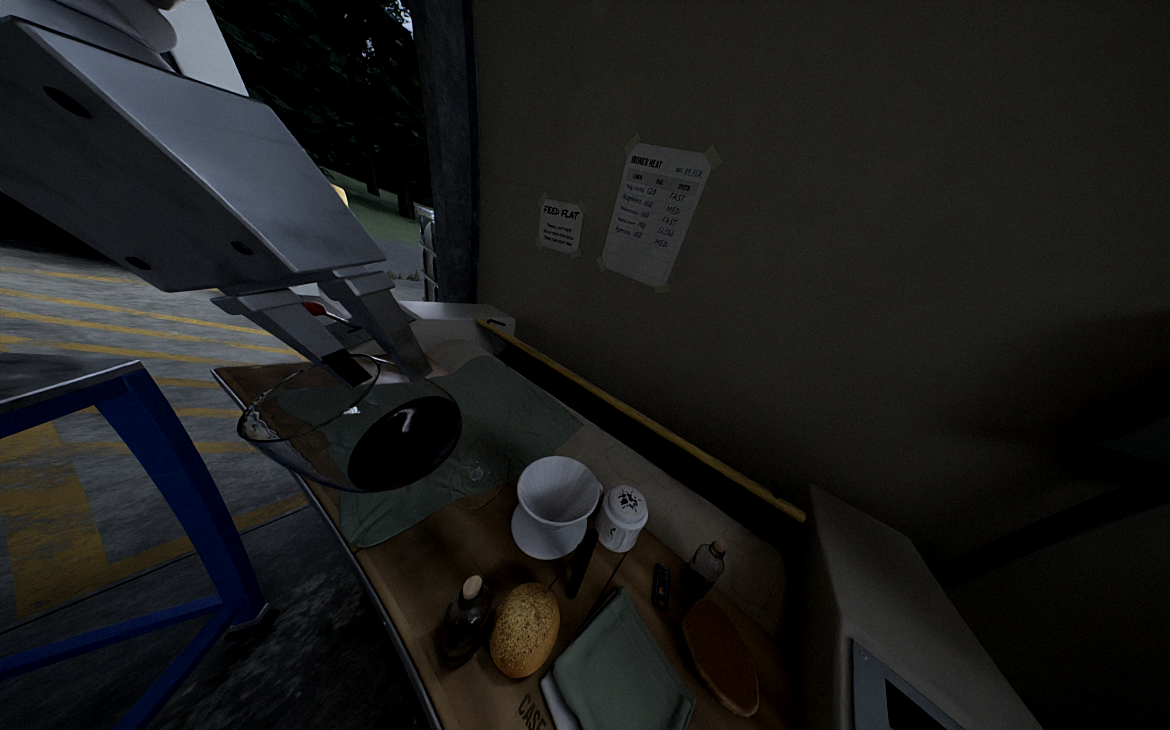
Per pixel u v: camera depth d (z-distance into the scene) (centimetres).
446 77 89.0
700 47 59.2
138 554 102.7
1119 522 48.6
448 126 93.1
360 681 86.7
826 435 62.3
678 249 69.5
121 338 179.3
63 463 121.9
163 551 103.7
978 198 46.2
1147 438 43.0
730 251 63.5
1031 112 43.6
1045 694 57.9
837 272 54.9
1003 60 44.0
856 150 50.7
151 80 14.1
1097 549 50.1
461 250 111.2
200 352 182.7
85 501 112.9
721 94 58.7
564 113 78.0
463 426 56.1
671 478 55.9
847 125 50.8
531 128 84.9
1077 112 42.5
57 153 15.3
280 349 202.3
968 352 49.7
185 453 61.2
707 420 76.5
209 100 15.2
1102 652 53.4
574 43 72.6
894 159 49.0
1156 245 42.2
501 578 35.0
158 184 15.0
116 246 18.0
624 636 32.5
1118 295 43.7
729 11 56.2
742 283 63.7
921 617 39.0
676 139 64.5
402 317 21.3
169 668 72.8
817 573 41.7
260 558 104.7
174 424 58.9
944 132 46.5
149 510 112.4
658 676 30.7
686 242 68.2
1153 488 44.8
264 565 103.3
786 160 55.3
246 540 108.2
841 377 58.4
